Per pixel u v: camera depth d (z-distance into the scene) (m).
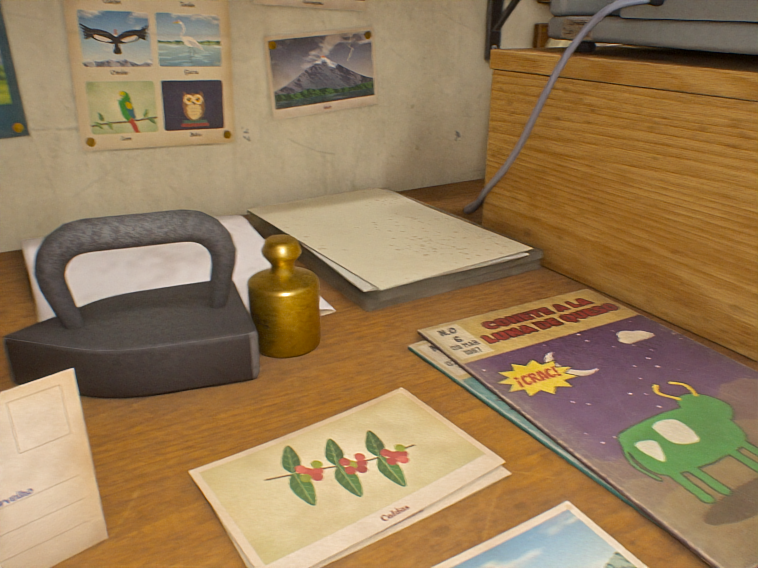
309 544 0.304
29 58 0.631
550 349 0.474
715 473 0.348
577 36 0.513
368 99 0.832
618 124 0.532
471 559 0.298
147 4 0.665
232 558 0.301
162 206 0.746
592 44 0.603
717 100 0.457
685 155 0.486
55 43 0.638
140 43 0.674
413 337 0.503
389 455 0.366
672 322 0.525
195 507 0.331
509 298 0.571
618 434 0.380
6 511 0.273
